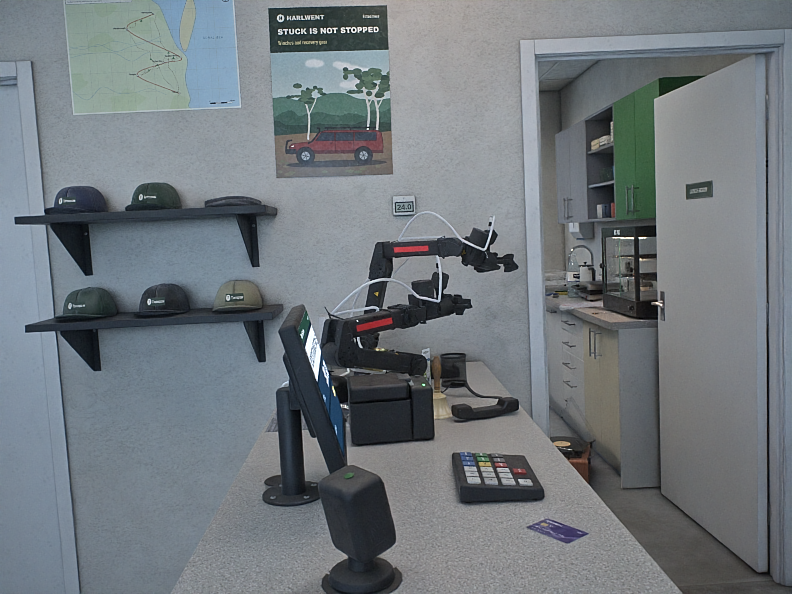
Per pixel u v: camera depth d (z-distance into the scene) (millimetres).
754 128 2718
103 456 2637
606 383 4034
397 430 1655
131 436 2634
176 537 2673
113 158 2546
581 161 5093
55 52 2508
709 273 3119
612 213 4683
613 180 4481
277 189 2575
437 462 1508
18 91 2515
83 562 2668
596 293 4844
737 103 2825
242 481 1450
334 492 963
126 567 2676
